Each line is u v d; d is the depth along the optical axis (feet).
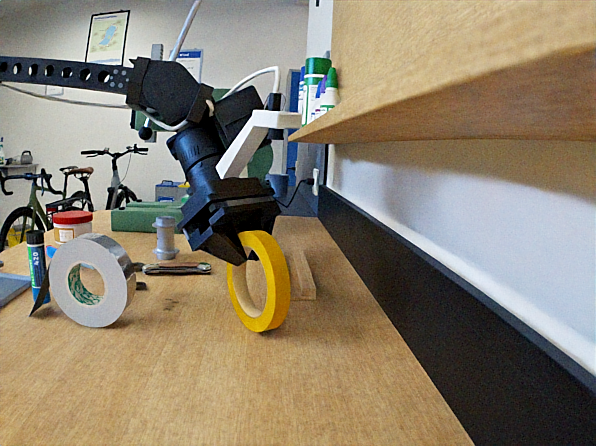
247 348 1.293
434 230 1.396
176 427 0.847
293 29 11.759
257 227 1.486
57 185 12.115
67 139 11.836
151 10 11.207
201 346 1.276
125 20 11.166
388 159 1.983
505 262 0.921
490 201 1.008
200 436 0.827
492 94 0.368
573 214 0.662
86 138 11.903
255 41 11.754
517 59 0.241
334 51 3.309
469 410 0.856
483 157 1.045
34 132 11.643
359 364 1.223
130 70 1.380
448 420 0.913
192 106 1.392
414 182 1.612
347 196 3.001
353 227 2.336
